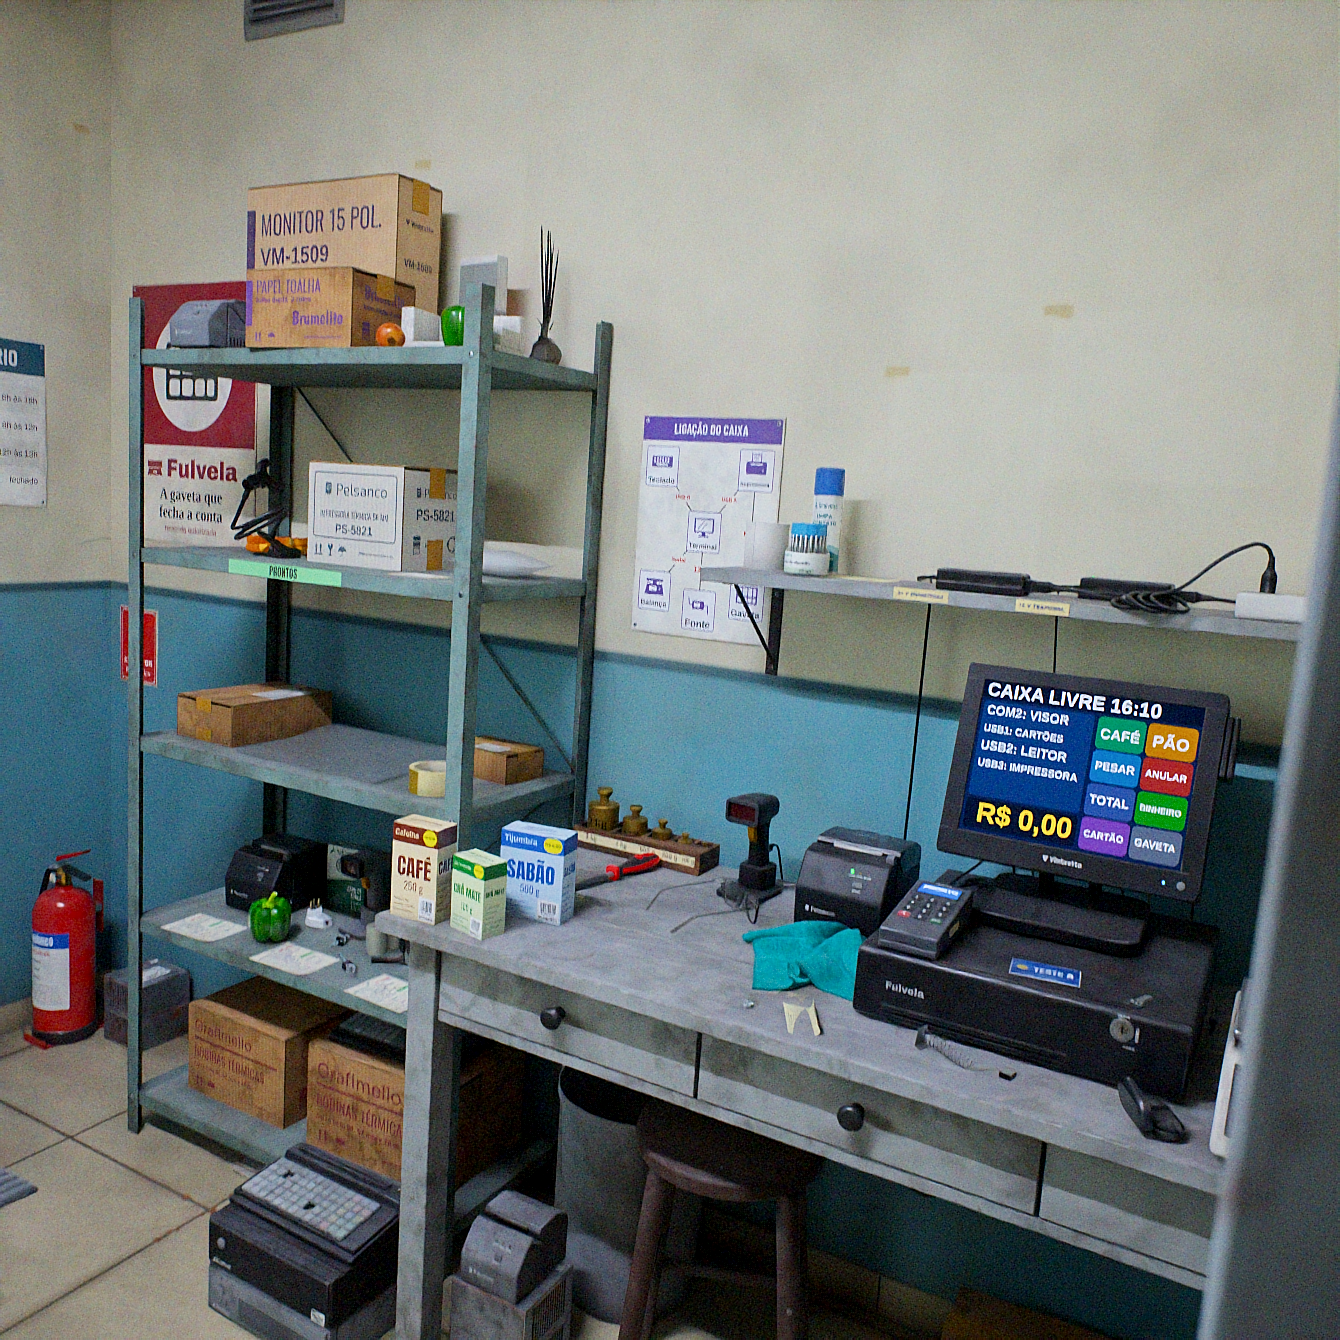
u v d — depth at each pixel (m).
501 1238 1.886
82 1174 2.409
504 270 2.253
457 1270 2.190
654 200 2.183
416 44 2.426
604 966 1.659
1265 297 1.702
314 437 2.670
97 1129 2.576
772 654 2.143
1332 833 0.062
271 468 2.695
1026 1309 1.934
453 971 1.793
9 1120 2.588
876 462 2.015
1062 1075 1.421
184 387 2.867
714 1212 2.311
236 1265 1.989
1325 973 0.062
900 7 1.925
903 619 2.016
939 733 2.002
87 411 2.964
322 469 2.284
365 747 2.490
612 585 2.305
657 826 2.303
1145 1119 1.271
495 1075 2.345
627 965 1.668
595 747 2.360
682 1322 2.091
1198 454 1.764
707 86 2.109
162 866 3.082
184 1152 2.511
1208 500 1.763
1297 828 0.062
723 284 2.128
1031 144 1.843
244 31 2.646
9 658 2.868
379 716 2.647
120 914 3.190
